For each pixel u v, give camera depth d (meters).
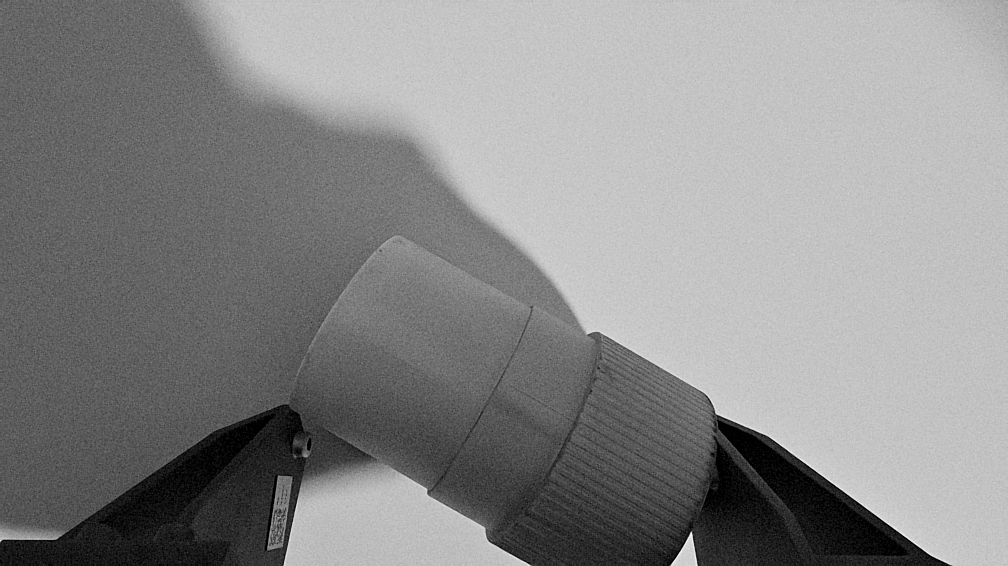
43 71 0.134
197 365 0.134
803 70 0.167
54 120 0.133
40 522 0.126
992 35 0.178
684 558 0.149
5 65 0.133
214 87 0.140
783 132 0.164
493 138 0.150
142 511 0.094
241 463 0.093
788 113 0.165
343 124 0.144
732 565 0.096
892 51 0.172
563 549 0.099
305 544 0.135
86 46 0.136
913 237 0.168
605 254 0.152
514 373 0.100
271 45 0.143
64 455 0.128
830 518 0.097
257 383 0.136
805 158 0.164
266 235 0.139
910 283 0.167
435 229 0.146
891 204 0.168
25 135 0.132
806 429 0.158
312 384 0.100
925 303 0.167
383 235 0.143
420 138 0.147
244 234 0.138
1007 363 0.170
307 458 0.136
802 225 0.162
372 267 0.103
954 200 0.171
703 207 0.158
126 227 0.134
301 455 0.116
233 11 0.142
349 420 0.102
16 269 0.130
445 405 0.098
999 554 0.164
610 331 0.151
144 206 0.135
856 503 0.094
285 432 0.112
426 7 0.150
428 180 0.146
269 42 0.143
